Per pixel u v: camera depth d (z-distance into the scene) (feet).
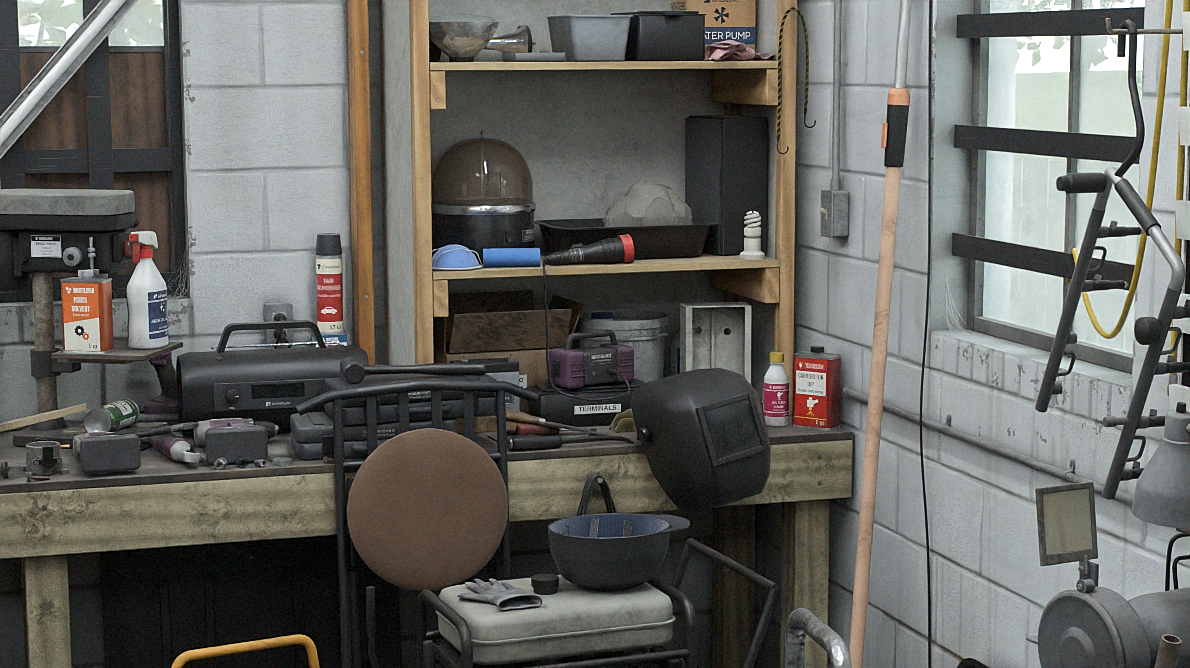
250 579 16.761
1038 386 13.128
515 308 17.086
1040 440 13.136
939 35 14.319
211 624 16.619
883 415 15.409
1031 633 13.367
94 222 15.072
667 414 14.731
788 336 16.497
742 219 16.733
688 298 17.578
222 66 16.220
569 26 15.792
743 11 16.805
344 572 14.678
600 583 13.403
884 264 14.595
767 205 16.863
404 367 15.230
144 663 16.482
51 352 15.495
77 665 16.519
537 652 13.068
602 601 13.293
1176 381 10.591
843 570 16.252
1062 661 9.595
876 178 15.347
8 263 15.393
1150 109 11.744
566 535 13.365
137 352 15.109
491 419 15.900
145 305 15.173
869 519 14.777
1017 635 13.545
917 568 14.959
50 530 14.164
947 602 14.517
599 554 13.310
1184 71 10.371
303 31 16.371
